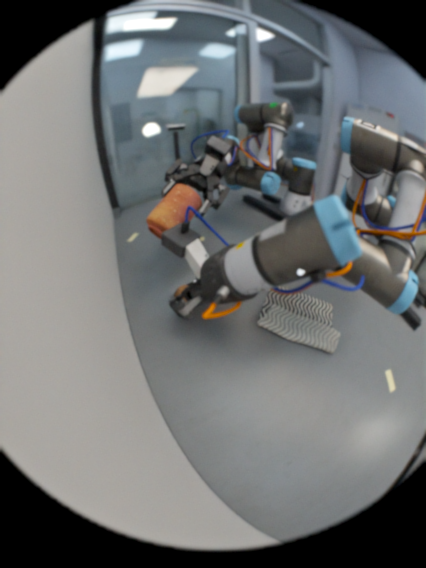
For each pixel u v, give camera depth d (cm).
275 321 30.0
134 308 33.3
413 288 10.8
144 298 35.3
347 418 15.2
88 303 15.3
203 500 6.0
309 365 23.9
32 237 7.3
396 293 12.4
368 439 10.3
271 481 9.9
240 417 18.8
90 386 8.3
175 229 24.2
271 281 16.8
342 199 36.1
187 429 17.3
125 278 39.8
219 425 17.9
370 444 9.3
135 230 57.7
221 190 34.8
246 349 27.2
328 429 14.8
